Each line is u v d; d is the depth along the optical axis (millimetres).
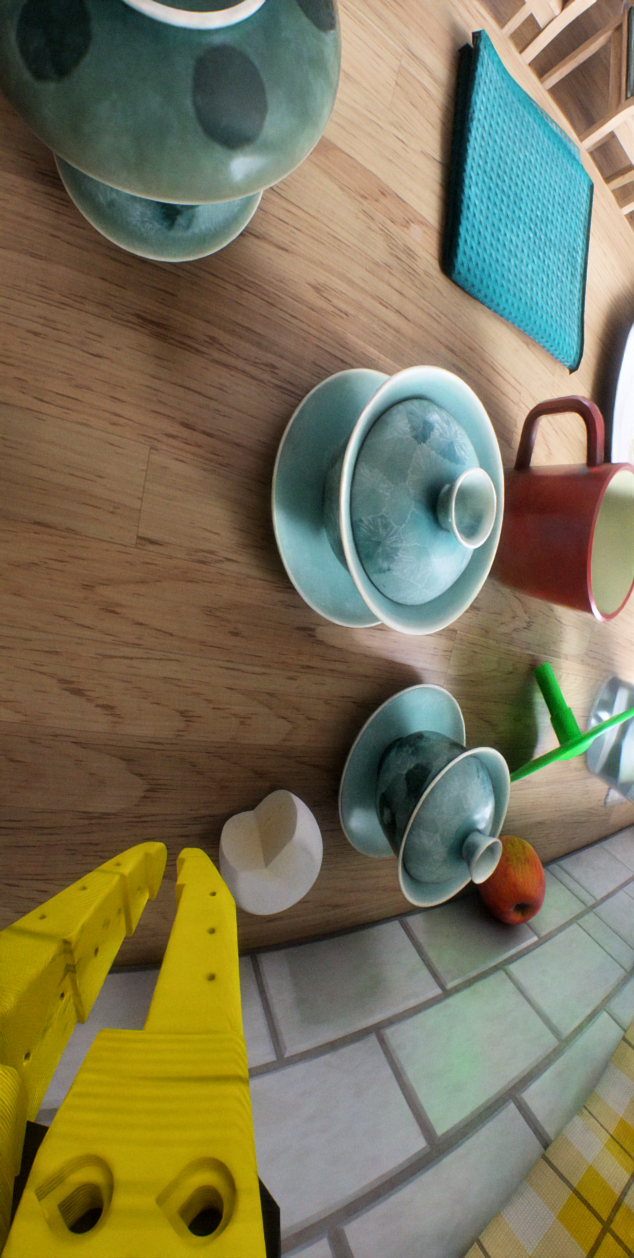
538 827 431
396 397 145
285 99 84
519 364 261
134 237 123
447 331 228
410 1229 135
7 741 165
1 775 167
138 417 164
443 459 144
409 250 204
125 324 152
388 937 308
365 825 273
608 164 1419
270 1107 175
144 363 160
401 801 216
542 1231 99
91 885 70
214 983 53
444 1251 127
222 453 186
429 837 203
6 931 54
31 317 134
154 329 158
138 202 112
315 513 208
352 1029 229
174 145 78
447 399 155
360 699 259
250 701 223
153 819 210
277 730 235
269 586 213
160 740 203
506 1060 224
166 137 76
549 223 235
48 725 174
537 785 404
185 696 204
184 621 196
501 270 224
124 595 179
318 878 280
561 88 1203
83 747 184
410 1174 159
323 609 210
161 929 228
